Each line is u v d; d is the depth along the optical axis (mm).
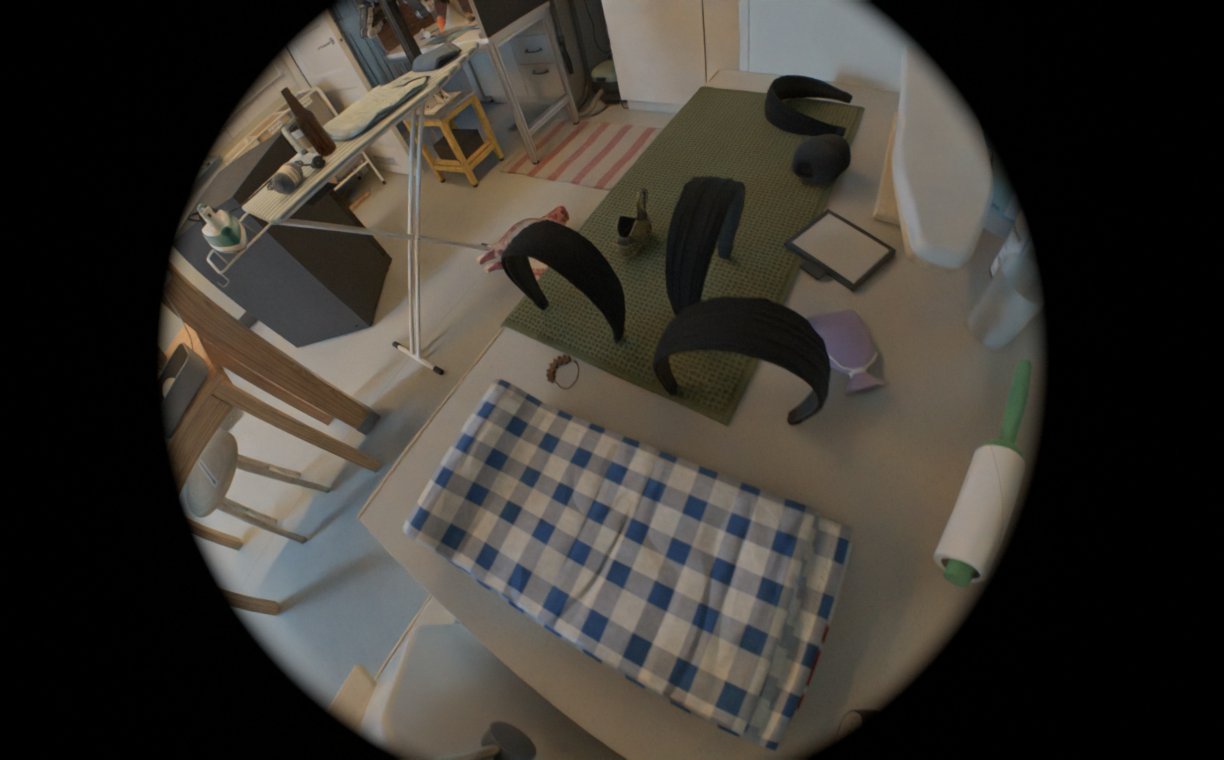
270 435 1721
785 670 236
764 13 613
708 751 240
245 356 1089
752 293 436
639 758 247
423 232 2280
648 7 1831
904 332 373
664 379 366
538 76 2569
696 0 1687
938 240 284
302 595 1271
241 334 1059
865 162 514
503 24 1764
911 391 342
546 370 445
